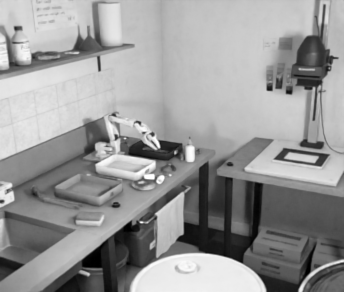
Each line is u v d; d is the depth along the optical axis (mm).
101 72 2677
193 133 3345
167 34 3178
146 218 2743
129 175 2264
